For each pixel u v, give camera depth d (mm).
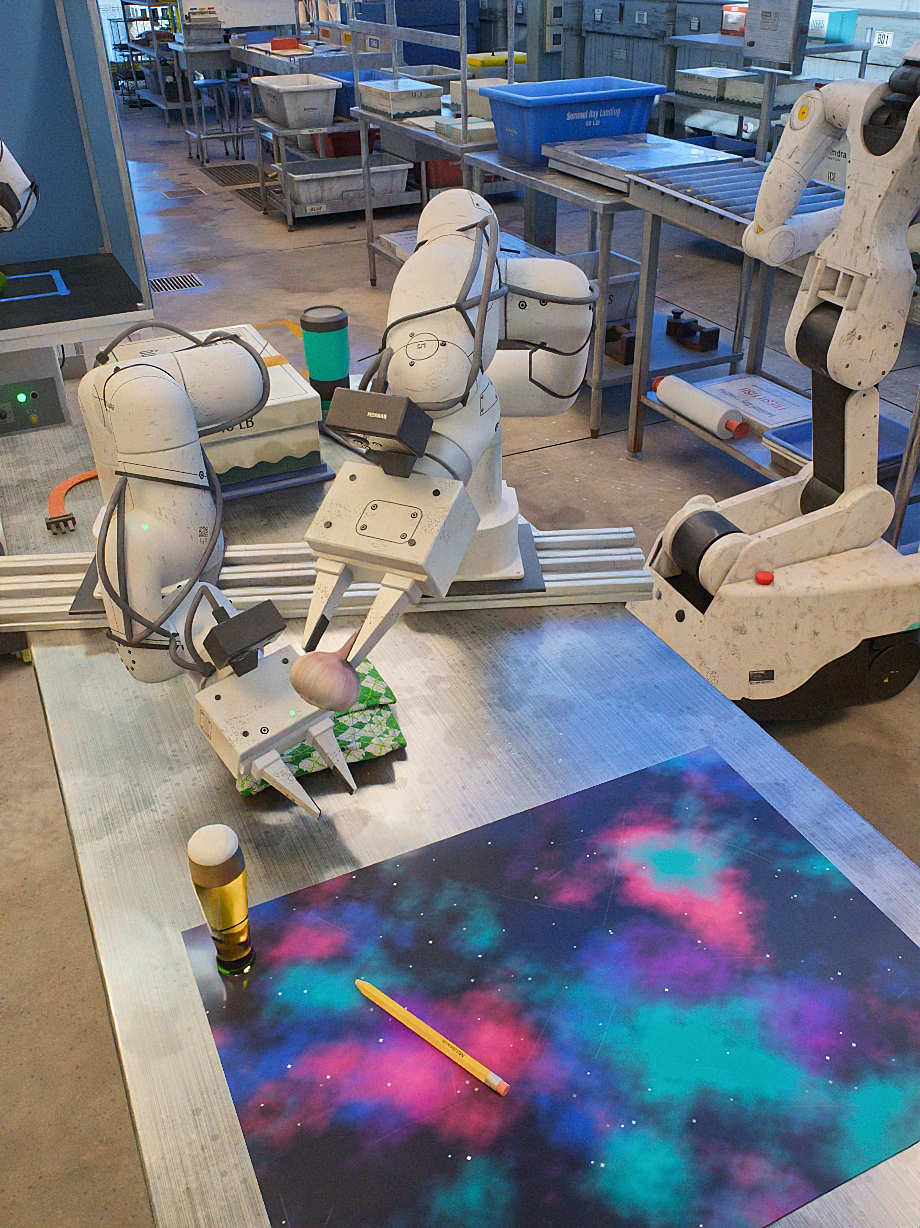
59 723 1186
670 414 3520
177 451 989
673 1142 763
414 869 989
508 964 896
